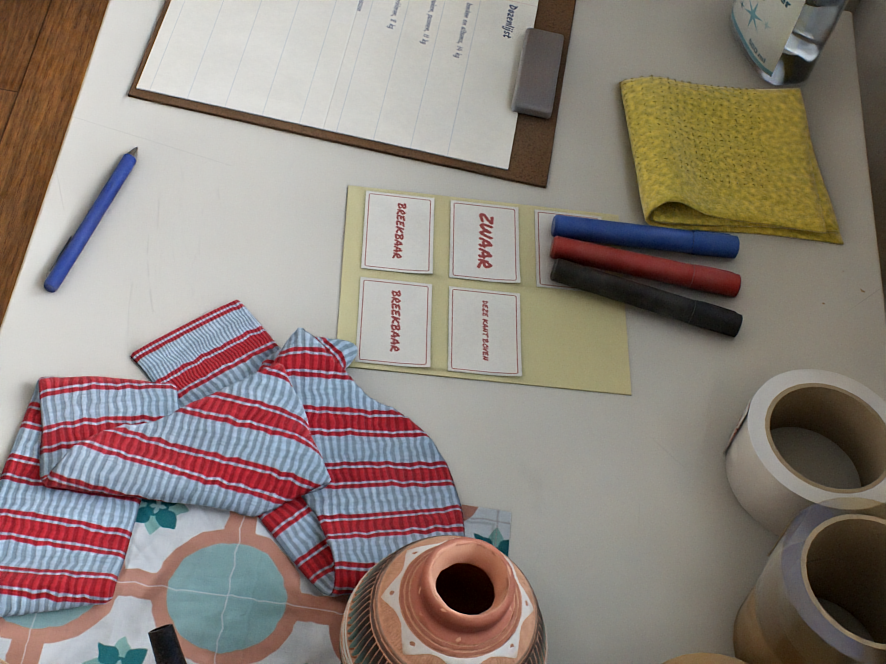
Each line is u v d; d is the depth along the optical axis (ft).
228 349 3.202
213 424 2.992
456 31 3.905
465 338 3.322
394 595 2.586
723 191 3.671
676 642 2.960
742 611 2.958
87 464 2.910
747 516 3.159
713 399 3.328
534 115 3.757
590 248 3.459
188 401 3.110
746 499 3.148
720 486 3.193
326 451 3.069
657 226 3.541
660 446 3.232
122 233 3.367
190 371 3.155
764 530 3.144
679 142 3.702
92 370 3.140
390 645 2.563
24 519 2.880
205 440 2.983
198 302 3.284
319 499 2.991
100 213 3.360
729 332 3.409
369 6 3.914
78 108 3.572
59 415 3.024
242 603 2.865
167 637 2.388
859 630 3.037
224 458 2.971
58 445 2.986
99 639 2.790
